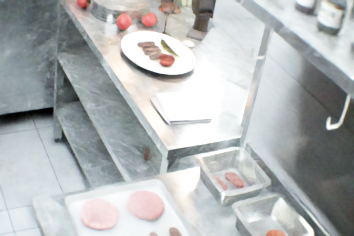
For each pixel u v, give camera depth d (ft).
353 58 2.822
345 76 2.665
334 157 4.099
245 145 5.268
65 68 8.206
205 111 5.574
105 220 4.155
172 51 6.528
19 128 9.776
